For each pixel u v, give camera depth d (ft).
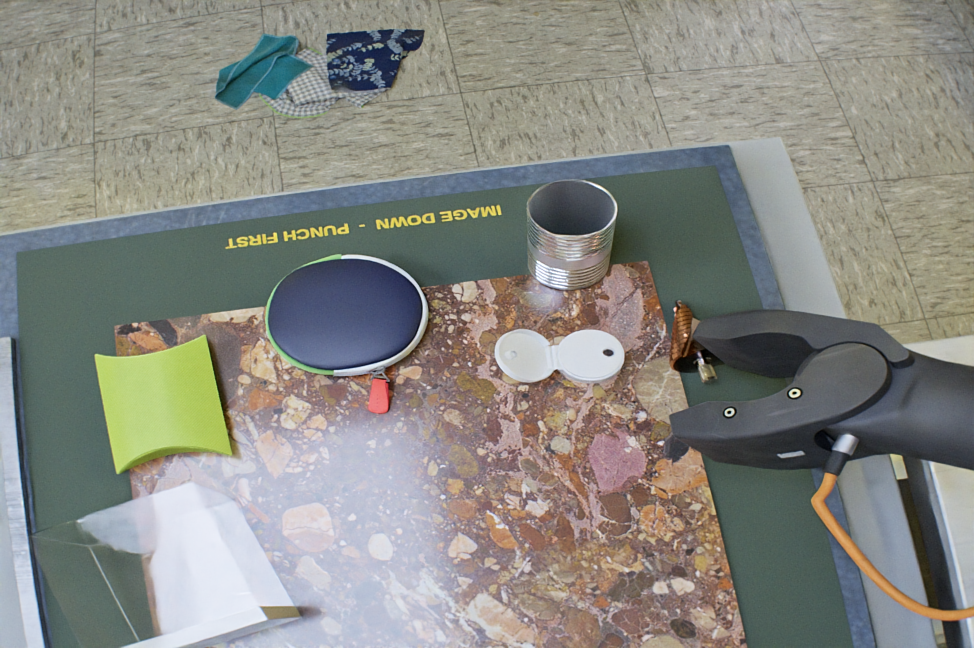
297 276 2.306
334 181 5.878
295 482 2.225
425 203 2.456
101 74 6.202
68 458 2.263
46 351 2.353
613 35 6.186
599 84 6.061
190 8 6.361
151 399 2.212
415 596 2.134
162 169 5.943
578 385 2.284
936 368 1.750
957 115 5.950
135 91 6.145
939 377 1.727
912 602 1.689
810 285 2.473
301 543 2.179
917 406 1.718
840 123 5.939
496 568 2.151
